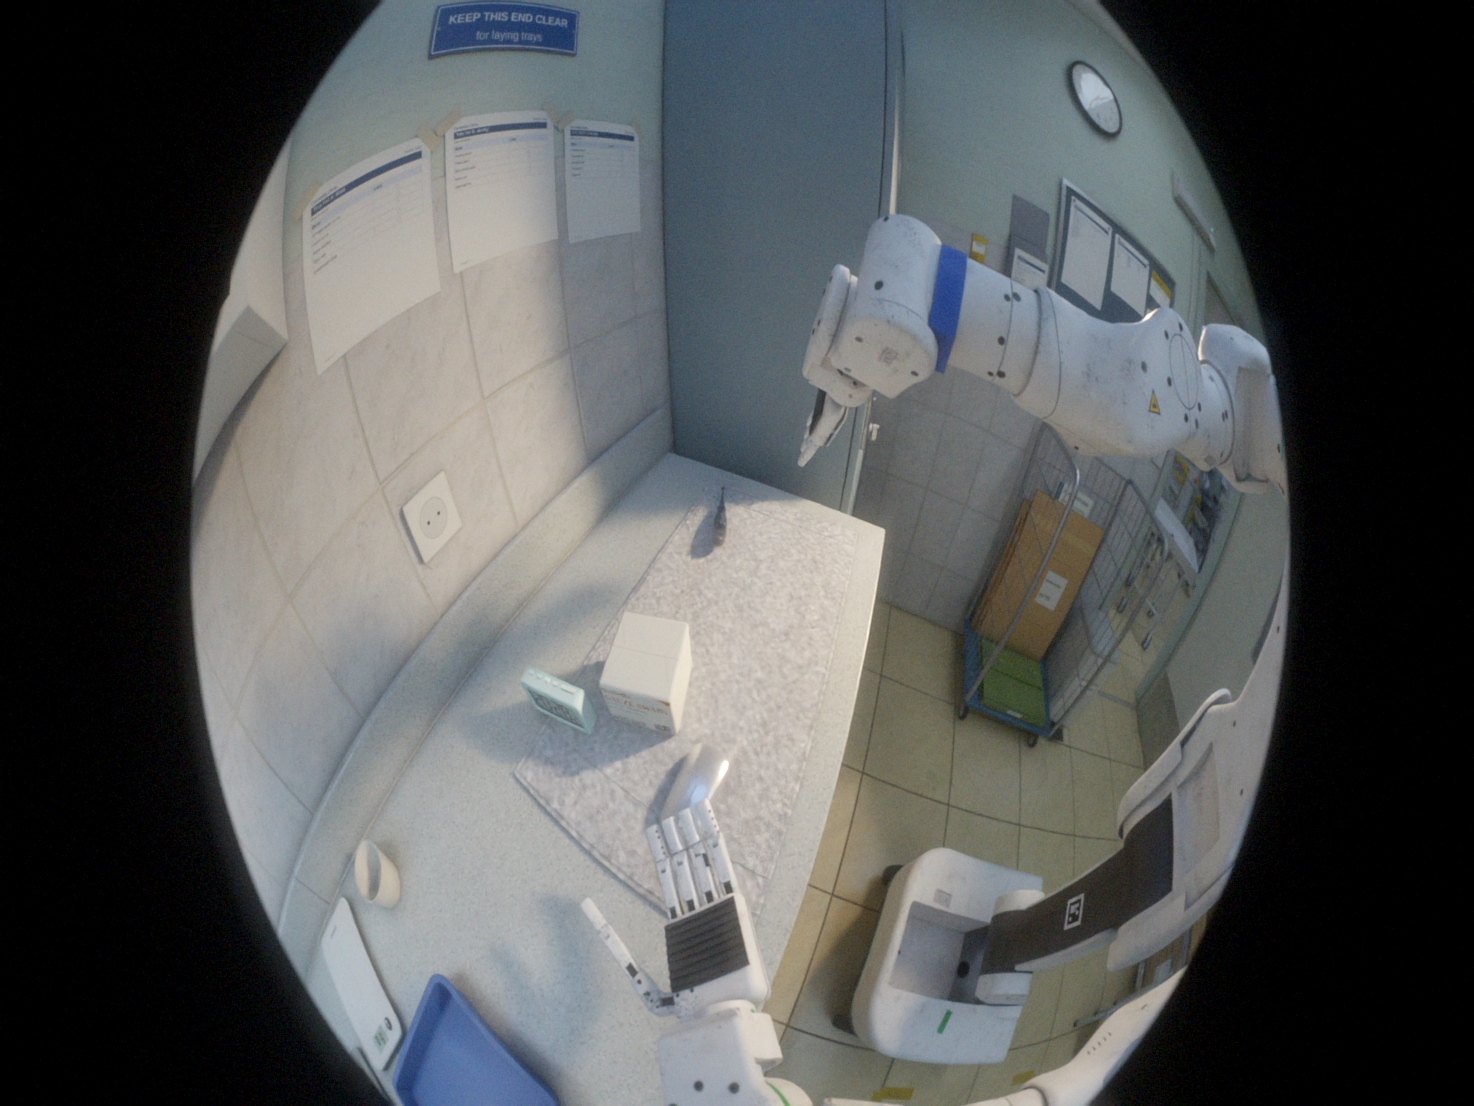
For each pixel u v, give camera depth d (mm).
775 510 770
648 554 679
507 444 499
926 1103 346
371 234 166
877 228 231
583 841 344
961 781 1176
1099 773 994
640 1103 146
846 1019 589
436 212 247
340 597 241
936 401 1243
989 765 1198
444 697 423
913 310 214
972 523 1388
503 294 406
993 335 197
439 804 324
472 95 198
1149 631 1373
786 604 602
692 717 466
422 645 382
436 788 338
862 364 285
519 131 300
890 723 1386
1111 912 140
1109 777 953
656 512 764
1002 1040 292
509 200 346
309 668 182
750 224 613
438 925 213
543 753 410
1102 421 153
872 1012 479
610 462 734
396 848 251
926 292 214
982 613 1451
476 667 484
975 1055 299
